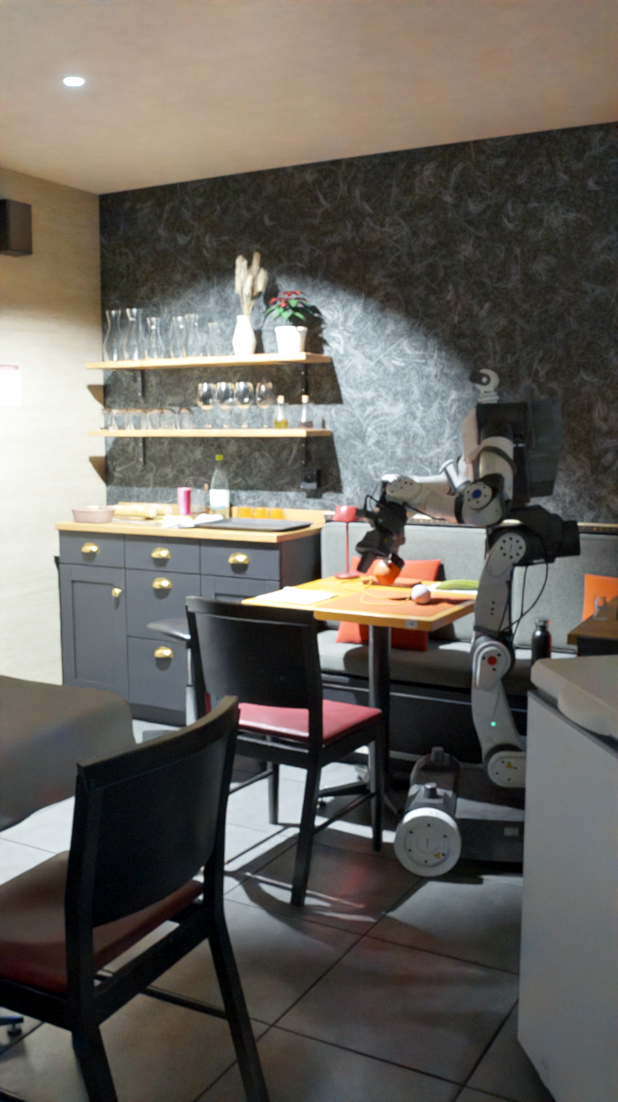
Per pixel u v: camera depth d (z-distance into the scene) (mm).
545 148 3903
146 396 4957
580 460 3975
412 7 2720
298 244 4467
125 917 1821
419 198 4173
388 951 2596
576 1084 1857
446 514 2809
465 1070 2101
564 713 1827
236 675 2916
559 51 3045
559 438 2986
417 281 4219
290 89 3410
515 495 3032
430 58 3114
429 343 4224
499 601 3122
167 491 4958
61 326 4797
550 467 3001
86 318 4946
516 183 3973
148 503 5023
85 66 3159
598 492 3954
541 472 3008
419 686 3821
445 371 4203
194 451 4855
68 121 3744
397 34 2916
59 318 4782
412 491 2853
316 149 4178
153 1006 2347
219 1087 2051
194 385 4814
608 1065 1722
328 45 3003
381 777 3189
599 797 1748
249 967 2521
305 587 3738
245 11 2743
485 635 3141
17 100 3483
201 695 3064
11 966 1665
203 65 3167
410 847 3041
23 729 1963
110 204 4938
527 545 3072
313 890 2945
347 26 2855
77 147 4105
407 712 3864
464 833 3052
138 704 4665
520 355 4044
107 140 4010
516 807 3125
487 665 3104
